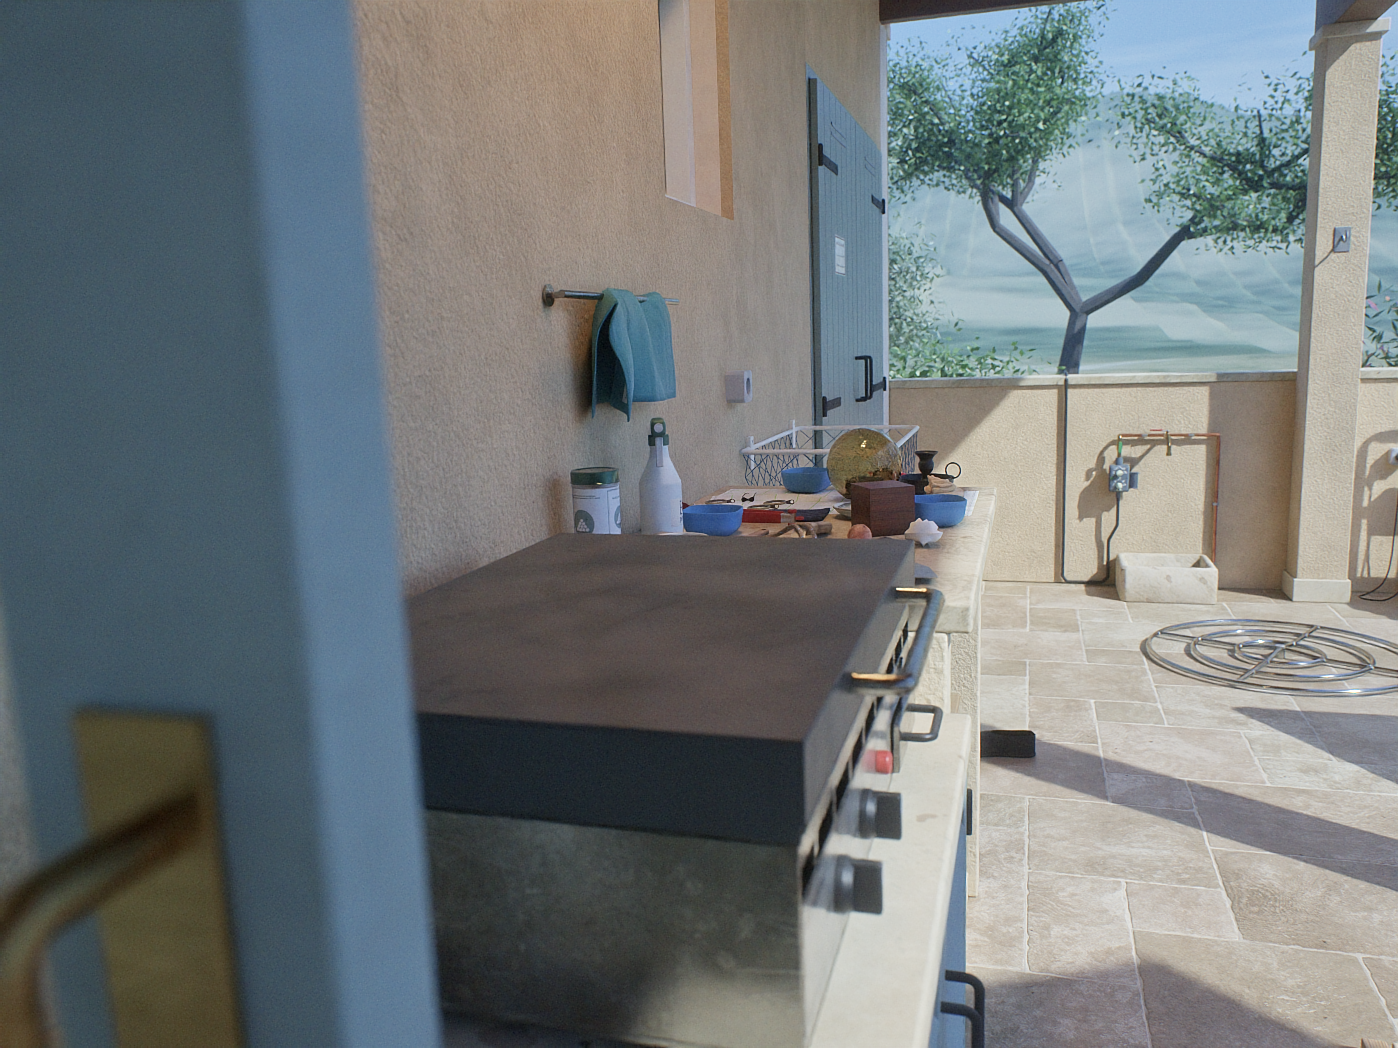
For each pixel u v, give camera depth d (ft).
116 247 0.758
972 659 7.492
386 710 0.876
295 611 0.772
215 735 0.808
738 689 2.374
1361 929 7.209
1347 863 8.086
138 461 0.784
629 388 5.326
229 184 0.728
